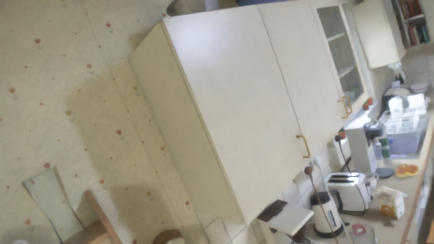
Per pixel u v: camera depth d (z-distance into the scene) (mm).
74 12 807
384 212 1229
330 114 1181
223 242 1108
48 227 707
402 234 1063
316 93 1115
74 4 808
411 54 2884
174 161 1002
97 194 811
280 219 1119
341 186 1372
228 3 1279
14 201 656
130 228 868
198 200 984
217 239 1089
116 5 905
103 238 664
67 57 786
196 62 713
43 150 722
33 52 721
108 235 674
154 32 711
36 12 729
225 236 1118
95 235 674
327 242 1248
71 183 764
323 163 1706
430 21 2336
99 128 835
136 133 915
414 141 1871
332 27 1525
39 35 734
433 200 1725
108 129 854
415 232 1265
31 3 719
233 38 815
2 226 626
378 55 2366
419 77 2910
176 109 805
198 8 843
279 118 928
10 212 646
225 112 764
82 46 819
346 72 1427
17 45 692
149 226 912
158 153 962
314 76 1119
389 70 3024
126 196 871
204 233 1059
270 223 1121
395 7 2780
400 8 2570
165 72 759
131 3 944
